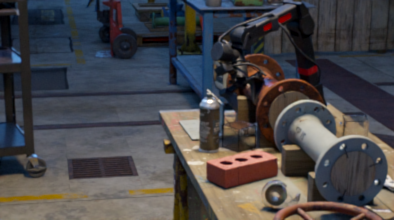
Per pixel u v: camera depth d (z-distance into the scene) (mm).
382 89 6905
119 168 4845
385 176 2060
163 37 9081
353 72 7614
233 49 2609
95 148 5217
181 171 2829
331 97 6625
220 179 2251
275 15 2674
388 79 7316
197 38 9152
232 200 2154
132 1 13037
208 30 5396
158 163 4922
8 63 4416
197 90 5797
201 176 2344
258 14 5438
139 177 4669
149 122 5830
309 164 2346
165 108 6244
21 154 4576
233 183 2252
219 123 2569
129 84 7066
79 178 4649
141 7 10918
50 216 4082
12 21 10775
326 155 2015
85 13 11592
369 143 2027
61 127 5690
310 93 2541
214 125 2545
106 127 5707
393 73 7578
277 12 2693
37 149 5191
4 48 4913
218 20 10959
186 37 8485
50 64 7917
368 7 8401
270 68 2961
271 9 5444
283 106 2532
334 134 2421
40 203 4258
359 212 1872
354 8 8380
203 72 5483
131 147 5242
